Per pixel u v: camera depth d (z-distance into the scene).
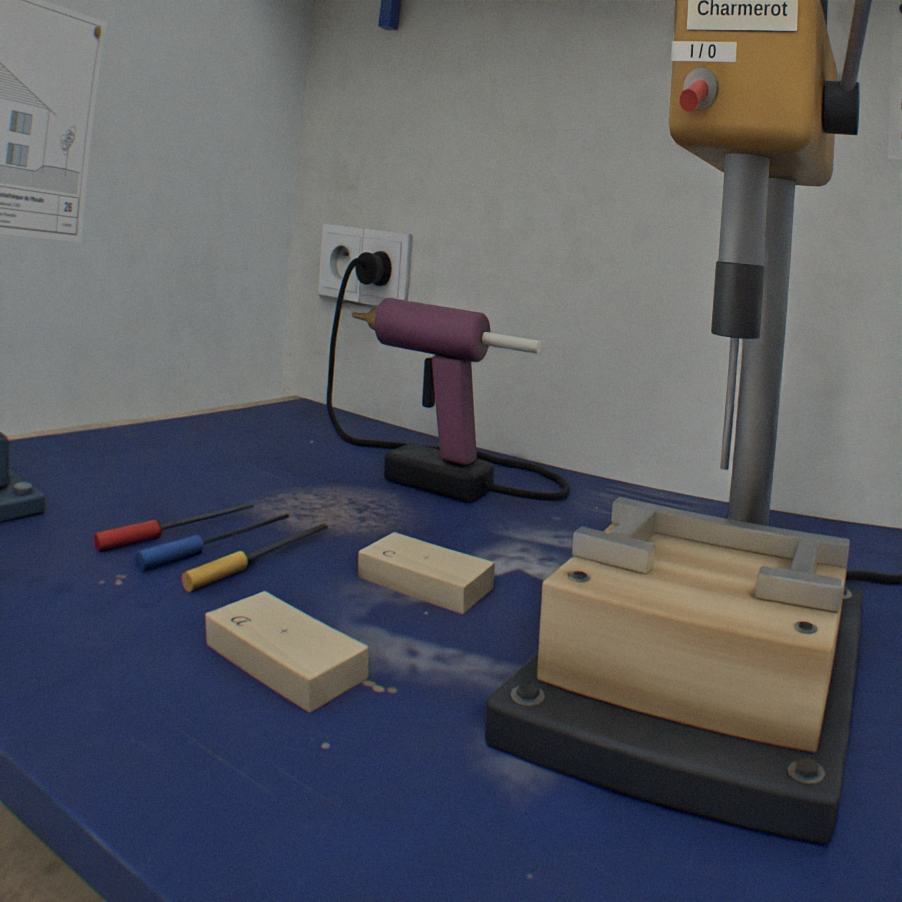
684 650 0.334
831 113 0.414
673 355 0.821
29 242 0.644
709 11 0.393
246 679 0.348
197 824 0.240
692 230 0.823
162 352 0.820
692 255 0.821
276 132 0.998
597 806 0.301
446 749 0.329
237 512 0.570
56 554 0.414
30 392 0.644
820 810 0.276
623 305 0.846
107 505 0.512
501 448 0.889
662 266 0.832
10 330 0.623
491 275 0.910
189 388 0.861
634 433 0.830
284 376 1.027
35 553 0.406
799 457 0.762
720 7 0.391
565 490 0.747
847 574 0.571
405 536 0.547
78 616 0.355
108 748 0.265
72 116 0.688
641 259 0.842
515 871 0.254
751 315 0.401
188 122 0.849
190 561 0.464
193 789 0.257
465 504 0.694
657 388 0.824
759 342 0.501
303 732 0.317
